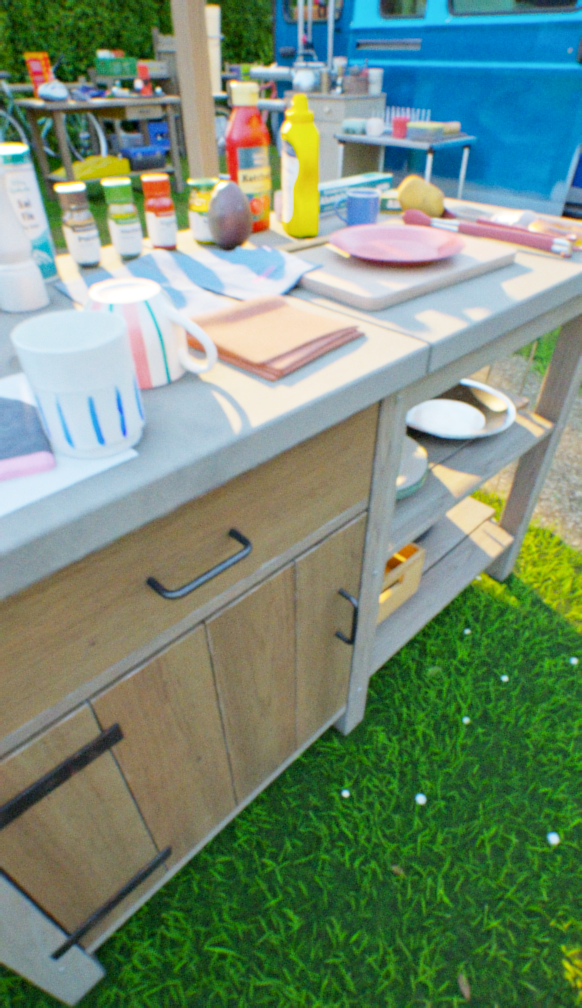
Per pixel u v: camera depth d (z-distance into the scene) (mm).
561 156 3131
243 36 8019
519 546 1486
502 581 1536
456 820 1058
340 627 891
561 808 1075
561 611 1454
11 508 389
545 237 877
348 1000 836
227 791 882
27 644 451
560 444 2074
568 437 2112
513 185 3380
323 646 879
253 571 635
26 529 374
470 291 750
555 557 1610
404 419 712
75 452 434
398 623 1203
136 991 864
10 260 647
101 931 800
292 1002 855
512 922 934
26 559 375
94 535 407
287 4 4148
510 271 820
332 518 706
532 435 1160
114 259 858
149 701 611
